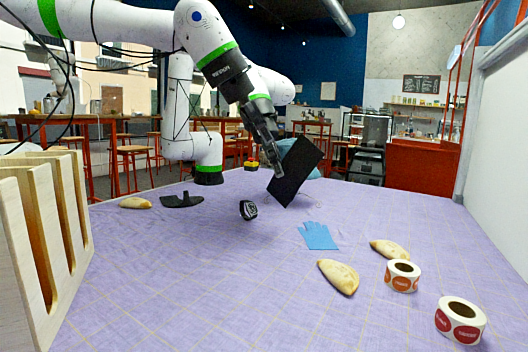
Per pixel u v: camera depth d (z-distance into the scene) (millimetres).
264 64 8141
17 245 265
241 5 6495
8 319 273
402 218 915
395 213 967
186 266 557
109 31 552
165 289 471
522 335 374
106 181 3910
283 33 7750
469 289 491
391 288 500
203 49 497
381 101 6663
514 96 714
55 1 490
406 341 364
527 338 369
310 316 424
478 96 1047
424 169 2646
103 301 417
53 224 361
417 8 5725
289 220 861
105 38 567
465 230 811
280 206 997
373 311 435
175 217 830
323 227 808
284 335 380
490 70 957
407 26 5933
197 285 494
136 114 4525
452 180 2481
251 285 506
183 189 1156
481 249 672
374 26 6349
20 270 267
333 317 422
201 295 465
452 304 399
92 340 335
